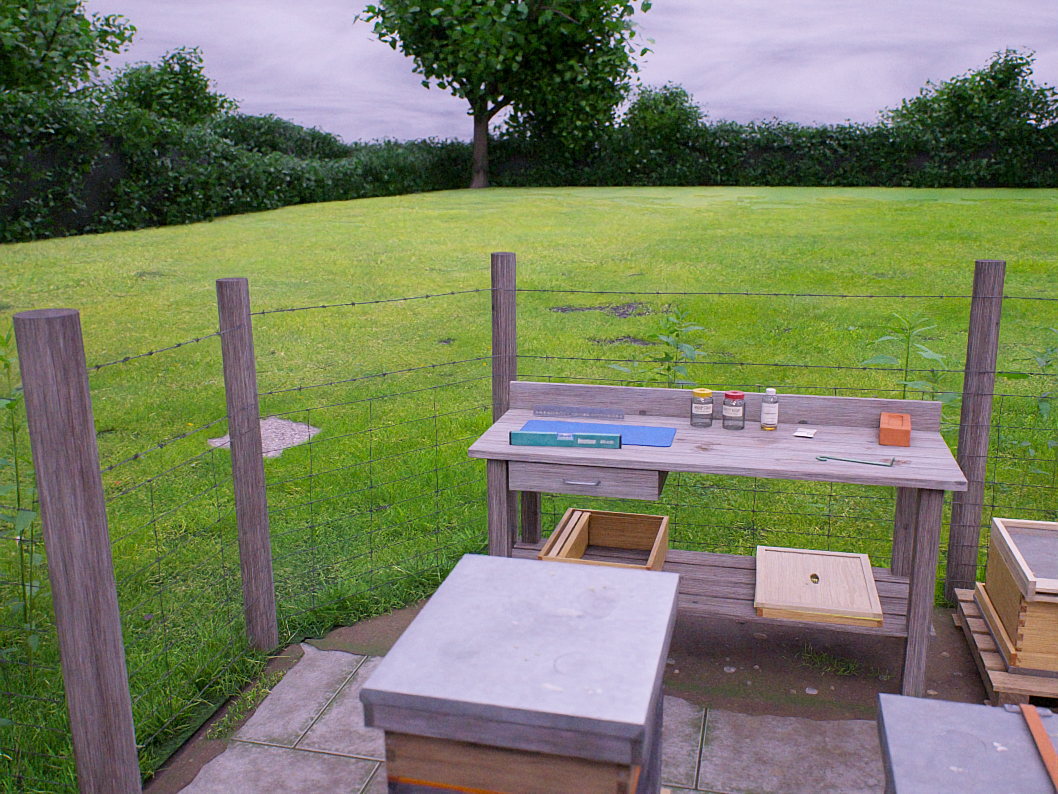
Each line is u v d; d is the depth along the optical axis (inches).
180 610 155.42
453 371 322.18
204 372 324.07
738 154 1679.02
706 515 192.08
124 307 453.44
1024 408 265.93
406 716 61.89
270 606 141.77
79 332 92.00
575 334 373.37
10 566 172.11
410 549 177.95
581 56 1744.29
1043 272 550.44
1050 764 66.97
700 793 111.02
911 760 68.39
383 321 411.69
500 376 164.90
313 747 120.30
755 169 1684.18
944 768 67.45
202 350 355.40
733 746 119.66
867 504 198.95
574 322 403.43
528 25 1621.82
